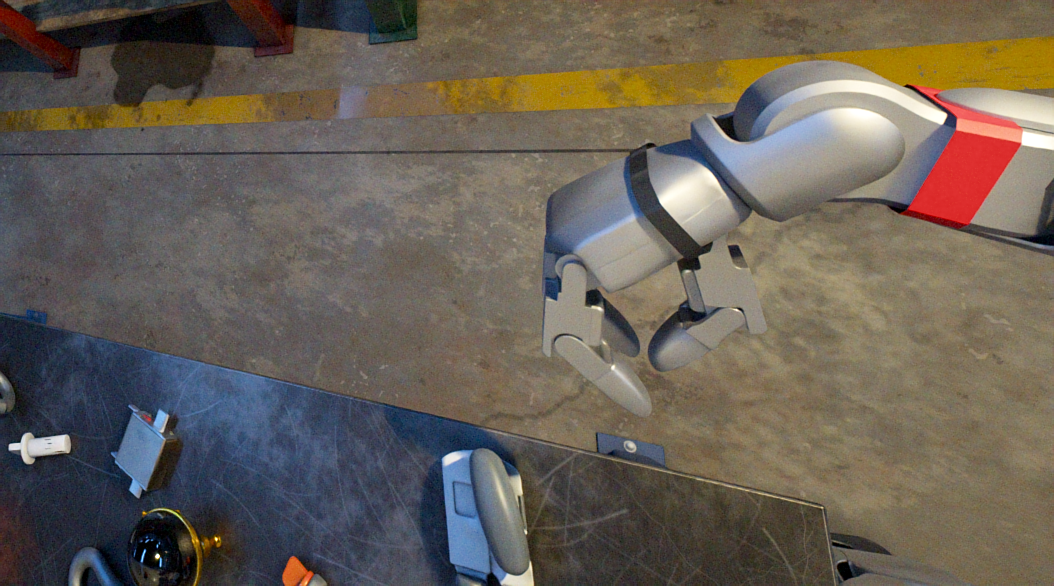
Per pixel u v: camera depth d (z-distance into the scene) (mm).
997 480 776
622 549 412
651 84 1099
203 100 1676
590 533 423
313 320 1338
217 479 587
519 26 1256
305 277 1375
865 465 841
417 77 1351
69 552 660
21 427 747
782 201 302
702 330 345
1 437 761
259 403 584
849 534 833
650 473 414
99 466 668
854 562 648
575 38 1191
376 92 1395
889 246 883
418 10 1391
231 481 579
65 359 736
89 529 654
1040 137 252
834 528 842
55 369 741
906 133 277
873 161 280
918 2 933
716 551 387
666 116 1075
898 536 809
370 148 1369
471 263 1190
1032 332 791
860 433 851
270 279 1422
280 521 544
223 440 594
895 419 837
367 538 501
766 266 951
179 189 1643
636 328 1021
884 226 891
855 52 958
